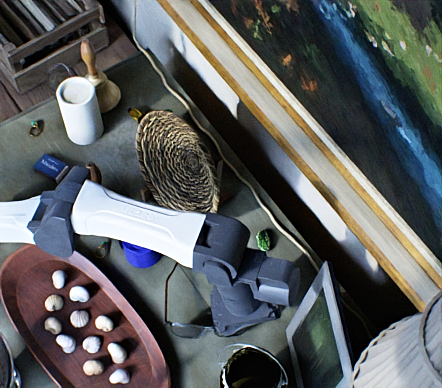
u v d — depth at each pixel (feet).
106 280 5.351
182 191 5.714
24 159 5.887
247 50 5.162
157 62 6.248
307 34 4.472
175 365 5.133
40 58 7.006
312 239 6.004
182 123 5.142
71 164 5.851
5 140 5.969
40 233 4.591
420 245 4.483
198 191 5.472
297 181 5.733
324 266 4.617
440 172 4.011
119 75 6.204
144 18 6.780
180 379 5.090
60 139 5.955
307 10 4.347
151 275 5.426
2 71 6.945
